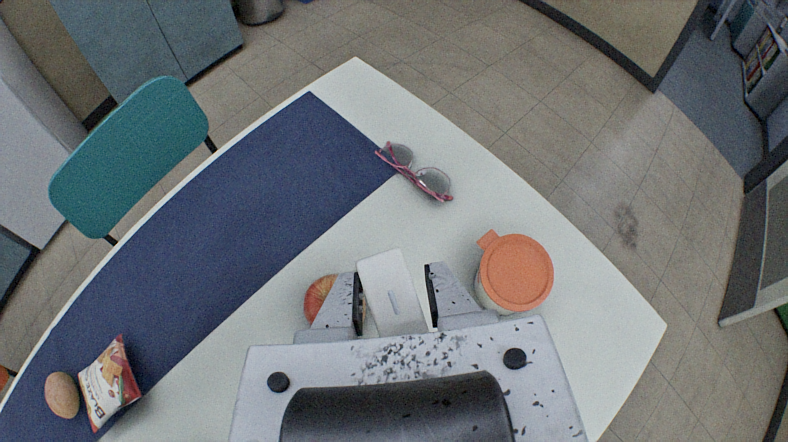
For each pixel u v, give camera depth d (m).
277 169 0.540
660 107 1.616
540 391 0.072
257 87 1.644
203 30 1.470
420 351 0.087
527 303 0.381
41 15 0.842
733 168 1.449
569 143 1.473
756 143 1.570
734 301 1.014
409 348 0.089
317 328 0.118
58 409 0.320
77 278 1.233
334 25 1.847
